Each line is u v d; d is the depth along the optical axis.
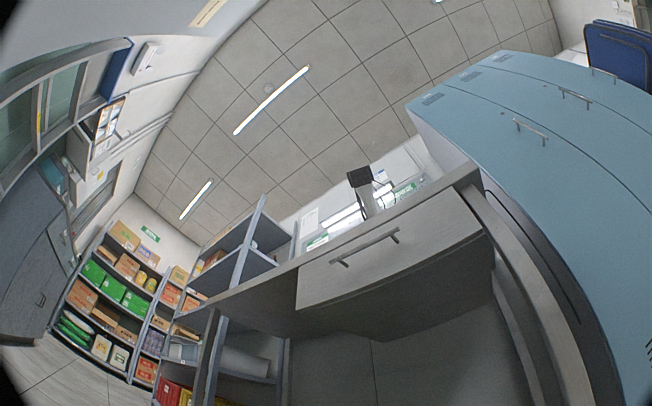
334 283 0.451
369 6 1.585
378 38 1.807
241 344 1.315
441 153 1.060
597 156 0.281
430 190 0.454
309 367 0.902
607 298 0.141
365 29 1.747
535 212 0.376
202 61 1.690
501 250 0.292
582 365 0.082
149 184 2.700
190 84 1.922
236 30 1.640
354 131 2.462
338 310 0.462
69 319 0.853
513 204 0.454
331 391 0.739
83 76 0.348
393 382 0.639
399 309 0.485
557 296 0.312
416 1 1.518
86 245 1.549
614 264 0.158
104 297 1.443
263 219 1.686
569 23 1.003
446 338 0.654
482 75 0.901
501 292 0.568
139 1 0.235
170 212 3.084
